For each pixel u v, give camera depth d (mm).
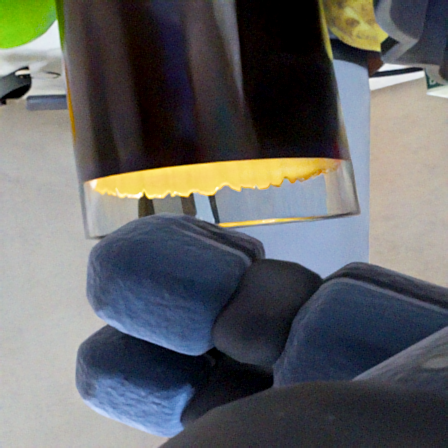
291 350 65
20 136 1733
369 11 271
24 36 206
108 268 68
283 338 66
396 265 616
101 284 69
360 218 387
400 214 601
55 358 1811
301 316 65
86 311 1870
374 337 61
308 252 370
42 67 410
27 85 421
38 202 1771
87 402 84
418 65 191
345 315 62
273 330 66
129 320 71
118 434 1943
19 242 1739
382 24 147
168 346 72
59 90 474
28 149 1749
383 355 61
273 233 363
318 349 63
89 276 71
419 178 578
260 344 67
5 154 1708
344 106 364
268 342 67
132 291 68
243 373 79
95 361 79
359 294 65
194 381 78
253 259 71
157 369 77
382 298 65
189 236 70
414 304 65
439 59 192
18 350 1743
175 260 66
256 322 66
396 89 574
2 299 1713
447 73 214
